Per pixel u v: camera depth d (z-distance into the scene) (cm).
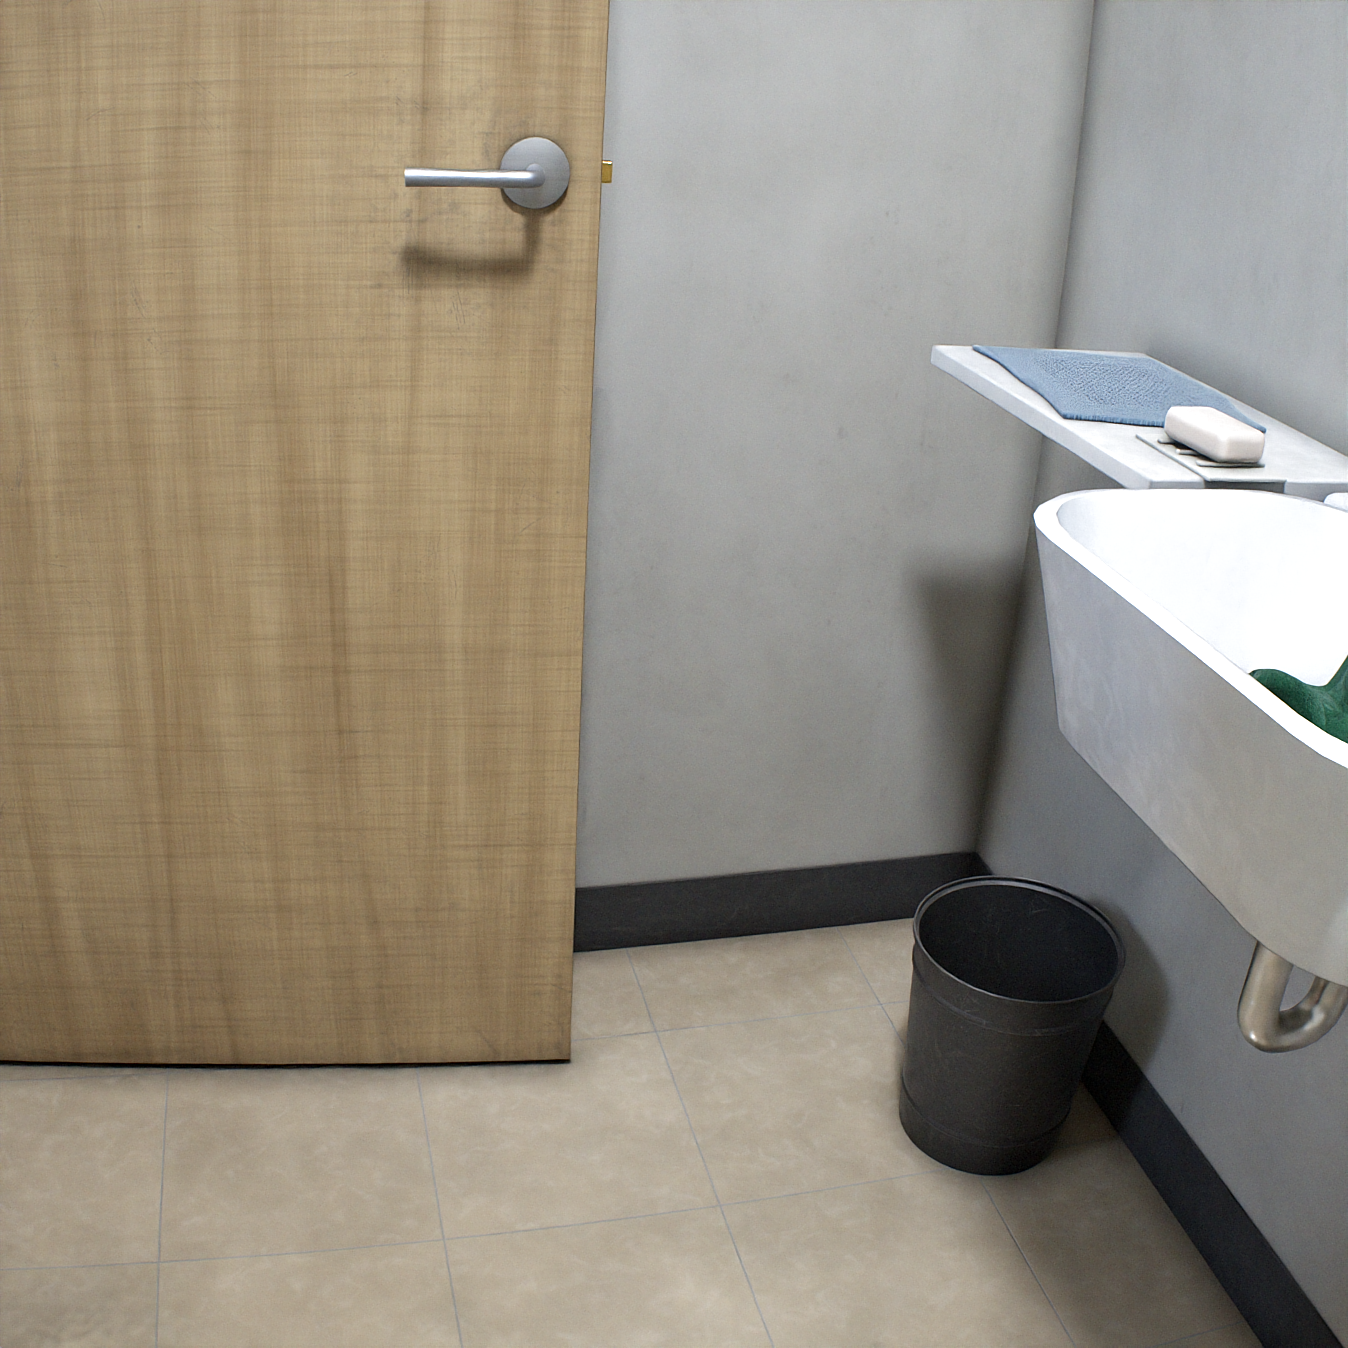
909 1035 159.1
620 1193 152.4
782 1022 180.5
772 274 159.1
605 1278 141.3
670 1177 155.0
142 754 146.7
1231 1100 140.8
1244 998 98.9
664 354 160.3
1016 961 167.5
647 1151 158.6
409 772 151.4
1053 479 173.4
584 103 125.0
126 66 118.1
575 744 152.4
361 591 142.3
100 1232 140.7
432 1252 143.0
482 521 140.8
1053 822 177.9
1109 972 154.8
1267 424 126.9
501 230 129.1
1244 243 131.6
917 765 191.9
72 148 120.5
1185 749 82.4
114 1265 136.9
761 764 186.1
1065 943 163.1
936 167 157.8
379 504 138.7
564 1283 140.4
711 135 150.9
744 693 181.1
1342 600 104.2
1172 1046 152.0
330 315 130.4
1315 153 119.4
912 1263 144.5
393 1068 168.6
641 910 191.1
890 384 167.9
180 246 125.7
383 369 133.2
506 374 134.9
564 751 152.6
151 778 148.0
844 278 161.1
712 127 150.5
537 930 161.8
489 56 122.2
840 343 164.4
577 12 121.5
